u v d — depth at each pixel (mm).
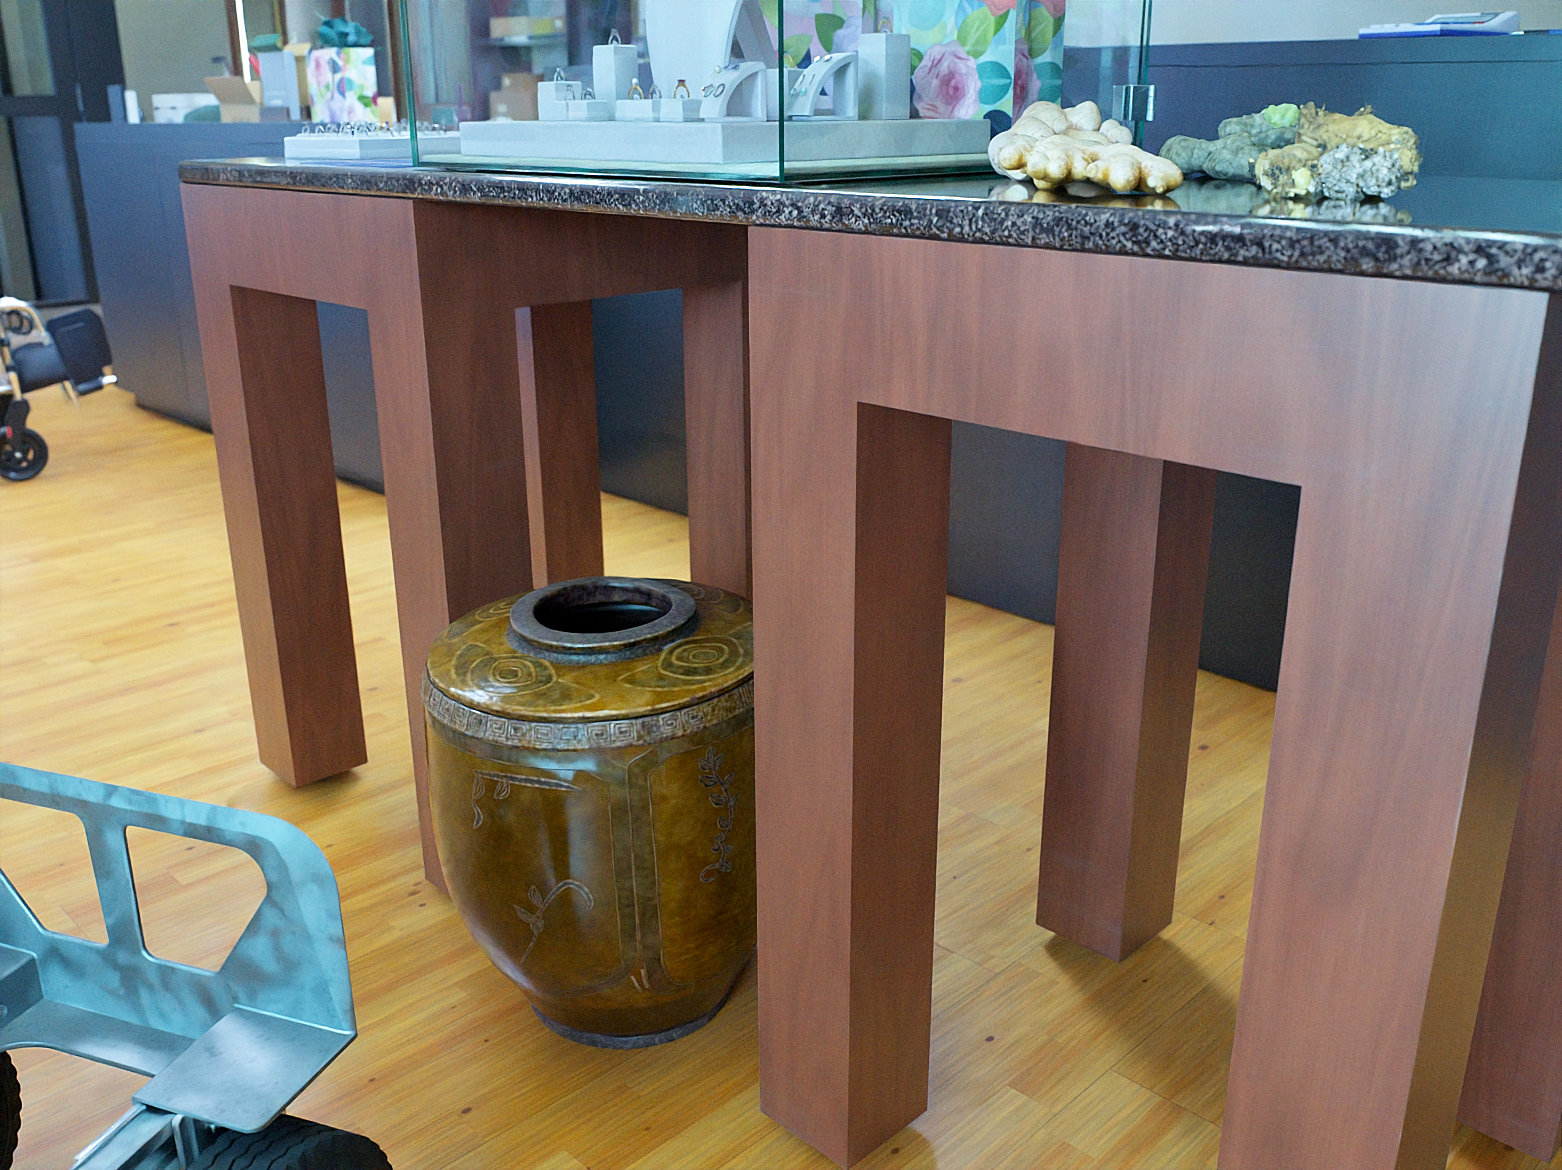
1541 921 1264
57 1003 1209
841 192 1040
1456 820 810
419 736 1734
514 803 1338
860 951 1246
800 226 1073
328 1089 1456
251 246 1749
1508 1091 1324
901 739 1216
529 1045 1526
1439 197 980
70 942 1180
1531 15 3260
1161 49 2296
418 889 1832
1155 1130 1393
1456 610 782
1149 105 1478
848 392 1077
